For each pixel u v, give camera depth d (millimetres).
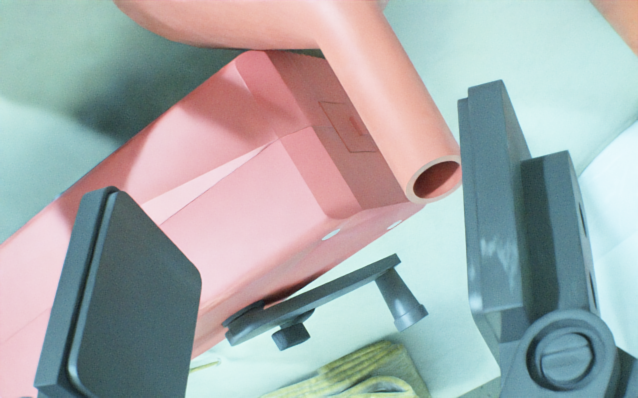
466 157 115
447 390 516
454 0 264
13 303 231
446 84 295
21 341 230
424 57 280
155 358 144
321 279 364
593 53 310
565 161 116
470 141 117
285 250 207
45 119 242
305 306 259
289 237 206
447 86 296
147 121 259
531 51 297
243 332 242
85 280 134
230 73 212
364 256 362
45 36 220
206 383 400
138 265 145
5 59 220
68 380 124
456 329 452
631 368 94
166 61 243
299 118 213
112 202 143
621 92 336
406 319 292
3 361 232
